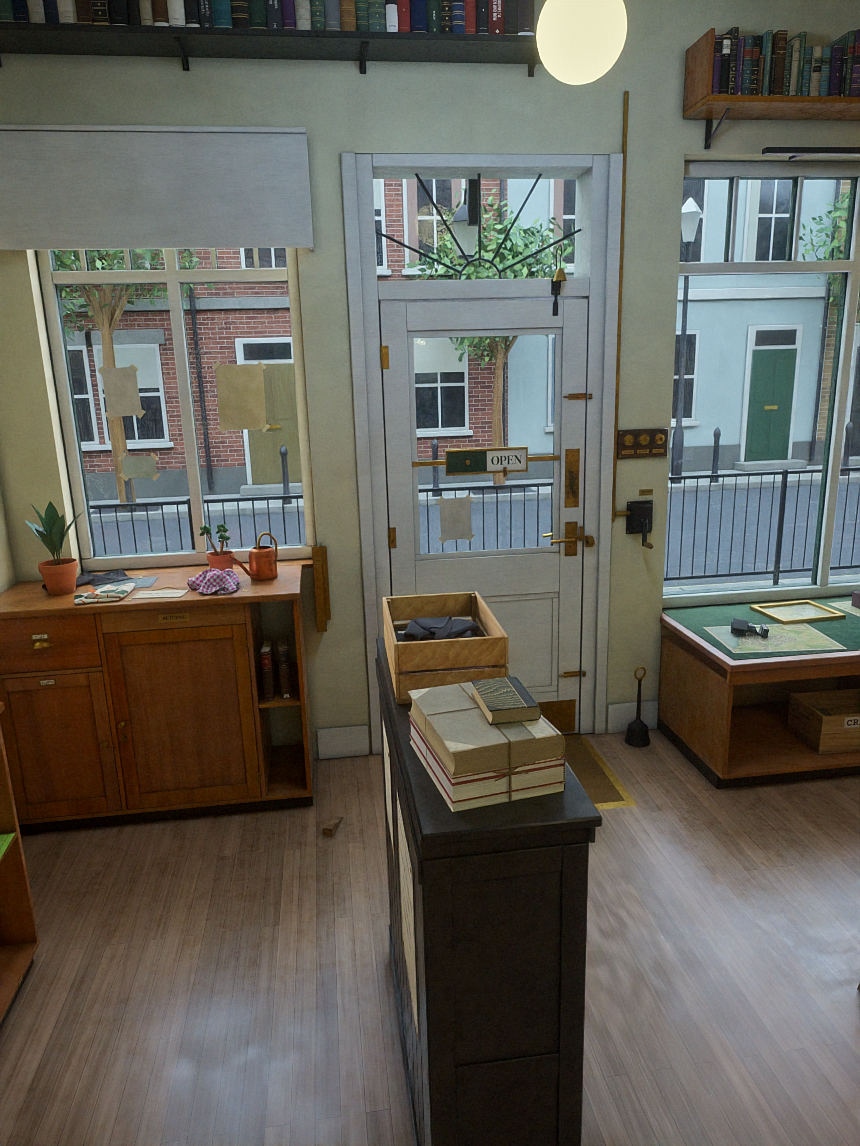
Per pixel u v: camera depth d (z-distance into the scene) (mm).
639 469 3719
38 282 3257
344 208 3249
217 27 2868
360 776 3675
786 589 4108
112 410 3472
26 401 3280
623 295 3508
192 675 3183
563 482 3689
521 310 3468
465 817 1346
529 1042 1455
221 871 2996
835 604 4018
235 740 3277
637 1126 1939
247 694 3227
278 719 3783
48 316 3313
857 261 3727
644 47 3268
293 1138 1936
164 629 3114
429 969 1378
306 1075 2109
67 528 3226
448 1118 1466
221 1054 2183
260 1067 2138
